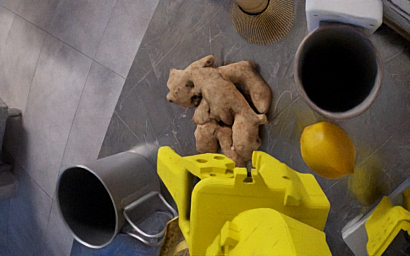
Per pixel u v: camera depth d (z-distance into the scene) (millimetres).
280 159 356
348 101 297
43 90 1670
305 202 130
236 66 343
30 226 1884
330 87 323
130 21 1407
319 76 326
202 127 360
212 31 369
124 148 432
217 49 369
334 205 337
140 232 311
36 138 1736
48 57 1632
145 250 440
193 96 371
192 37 379
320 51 314
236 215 133
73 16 1536
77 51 1543
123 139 431
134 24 1401
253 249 95
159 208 422
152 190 392
